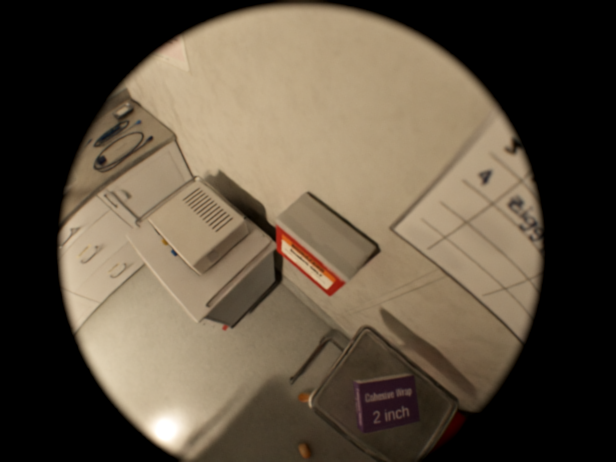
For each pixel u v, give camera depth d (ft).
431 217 1.305
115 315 4.913
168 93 2.661
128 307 5.039
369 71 0.985
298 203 1.997
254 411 4.461
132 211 4.014
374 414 2.030
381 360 2.442
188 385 4.520
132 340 4.741
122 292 5.167
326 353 5.124
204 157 3.429
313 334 5.277
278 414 4.484
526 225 0.893
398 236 1.689
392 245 1.813
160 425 4.061
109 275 4.420
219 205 2.900
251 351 4.980
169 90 2.577
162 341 4.833
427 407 2.250
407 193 1.359
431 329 2.295
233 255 3.094
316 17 0.917
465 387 2.675
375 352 2.474
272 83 1.449
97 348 4.510
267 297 5.534
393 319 2.798
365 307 3.173
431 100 0.893
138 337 4.791
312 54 1.105
